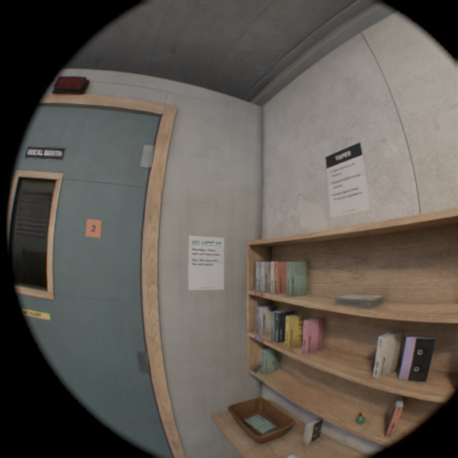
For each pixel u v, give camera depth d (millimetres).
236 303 908
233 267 924
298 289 700
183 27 725
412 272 441
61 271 541
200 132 912
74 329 529
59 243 550
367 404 447
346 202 641
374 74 541
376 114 552
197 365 768
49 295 491
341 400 517
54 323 483
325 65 730
